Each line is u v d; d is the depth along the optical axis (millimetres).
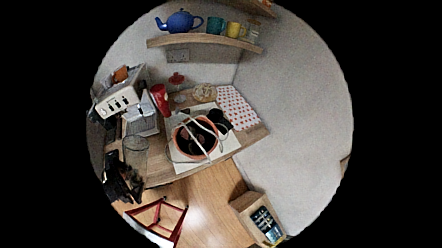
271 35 298
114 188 63
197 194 946
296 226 262
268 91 508
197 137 375
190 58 463
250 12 229
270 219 516
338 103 139
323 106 225
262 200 658
